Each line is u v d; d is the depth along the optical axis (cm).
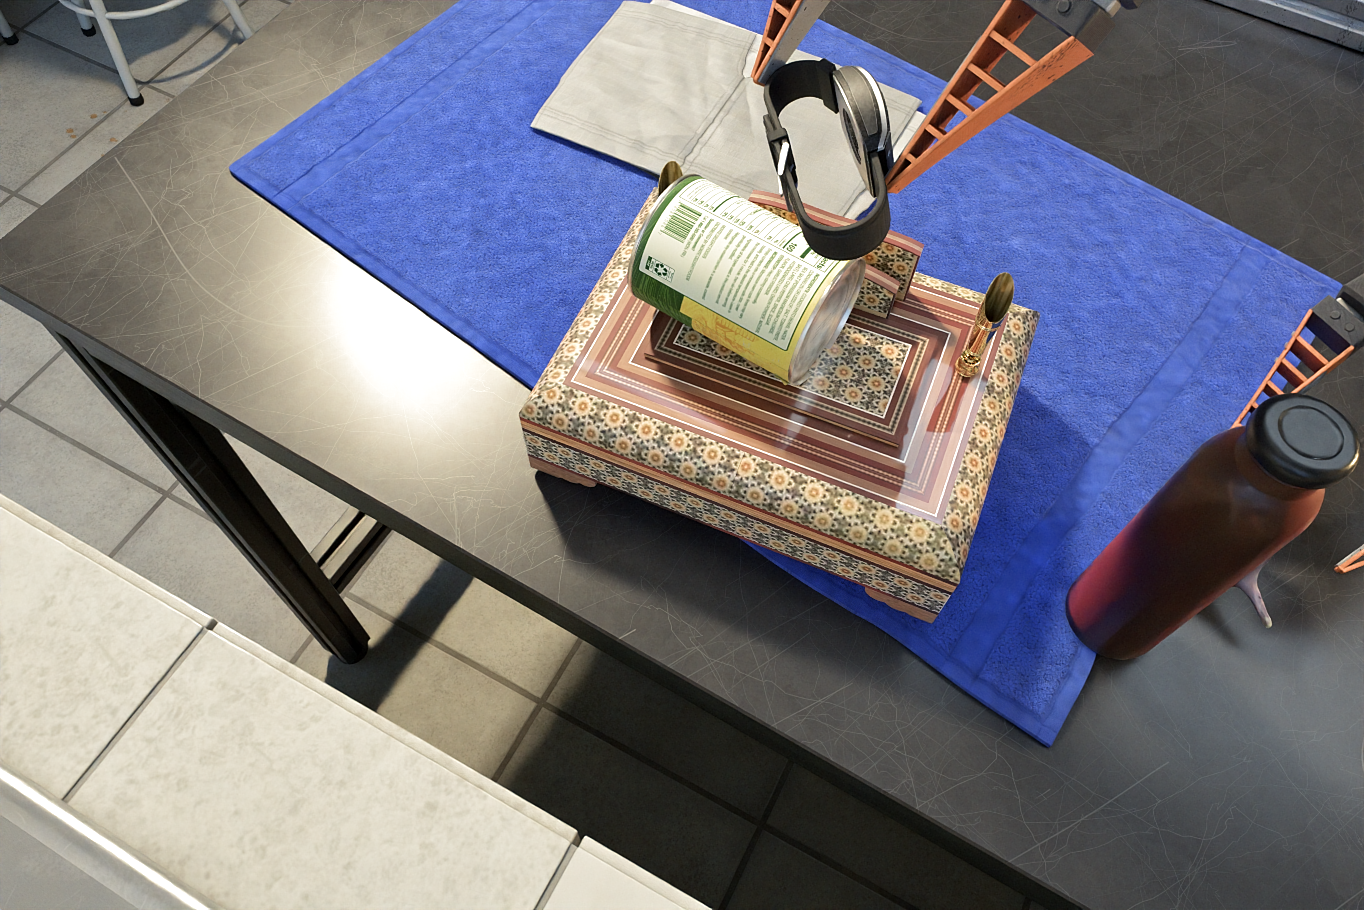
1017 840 50.6
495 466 60.9
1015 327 57.2
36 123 189.2
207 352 64.7
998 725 53.5
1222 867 50.2
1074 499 60.0
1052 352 65.5
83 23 199.2
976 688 54.1
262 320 66.1
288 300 66.9
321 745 44.2
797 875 125.4
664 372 55.0
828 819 128.9
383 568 145.1
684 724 134.6
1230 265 69.5
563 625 62.9
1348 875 50.1
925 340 56.0
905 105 76.1
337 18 81.5
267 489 151.2
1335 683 55.1
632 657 56.5
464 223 70.1
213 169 72.8
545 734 133.6
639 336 56.2
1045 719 53.3
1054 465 61.2
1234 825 51.2
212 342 65.1
